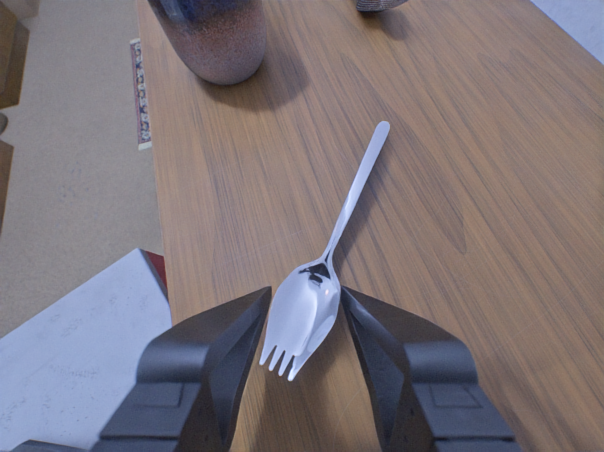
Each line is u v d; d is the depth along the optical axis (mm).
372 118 198
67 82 1274
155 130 202
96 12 1489
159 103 213
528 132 187
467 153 182
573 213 162
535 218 162
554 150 180
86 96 1231
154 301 292
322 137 193
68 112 1196
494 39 226
